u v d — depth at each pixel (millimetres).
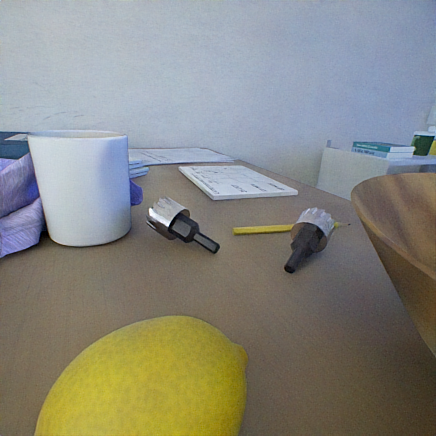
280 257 249
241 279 214
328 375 137
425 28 1168
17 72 675
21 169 262
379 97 1204
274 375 136
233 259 242
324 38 987
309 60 994
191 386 76
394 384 135
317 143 1152
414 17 1122
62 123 752
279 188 450
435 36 1209
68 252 238
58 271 210
